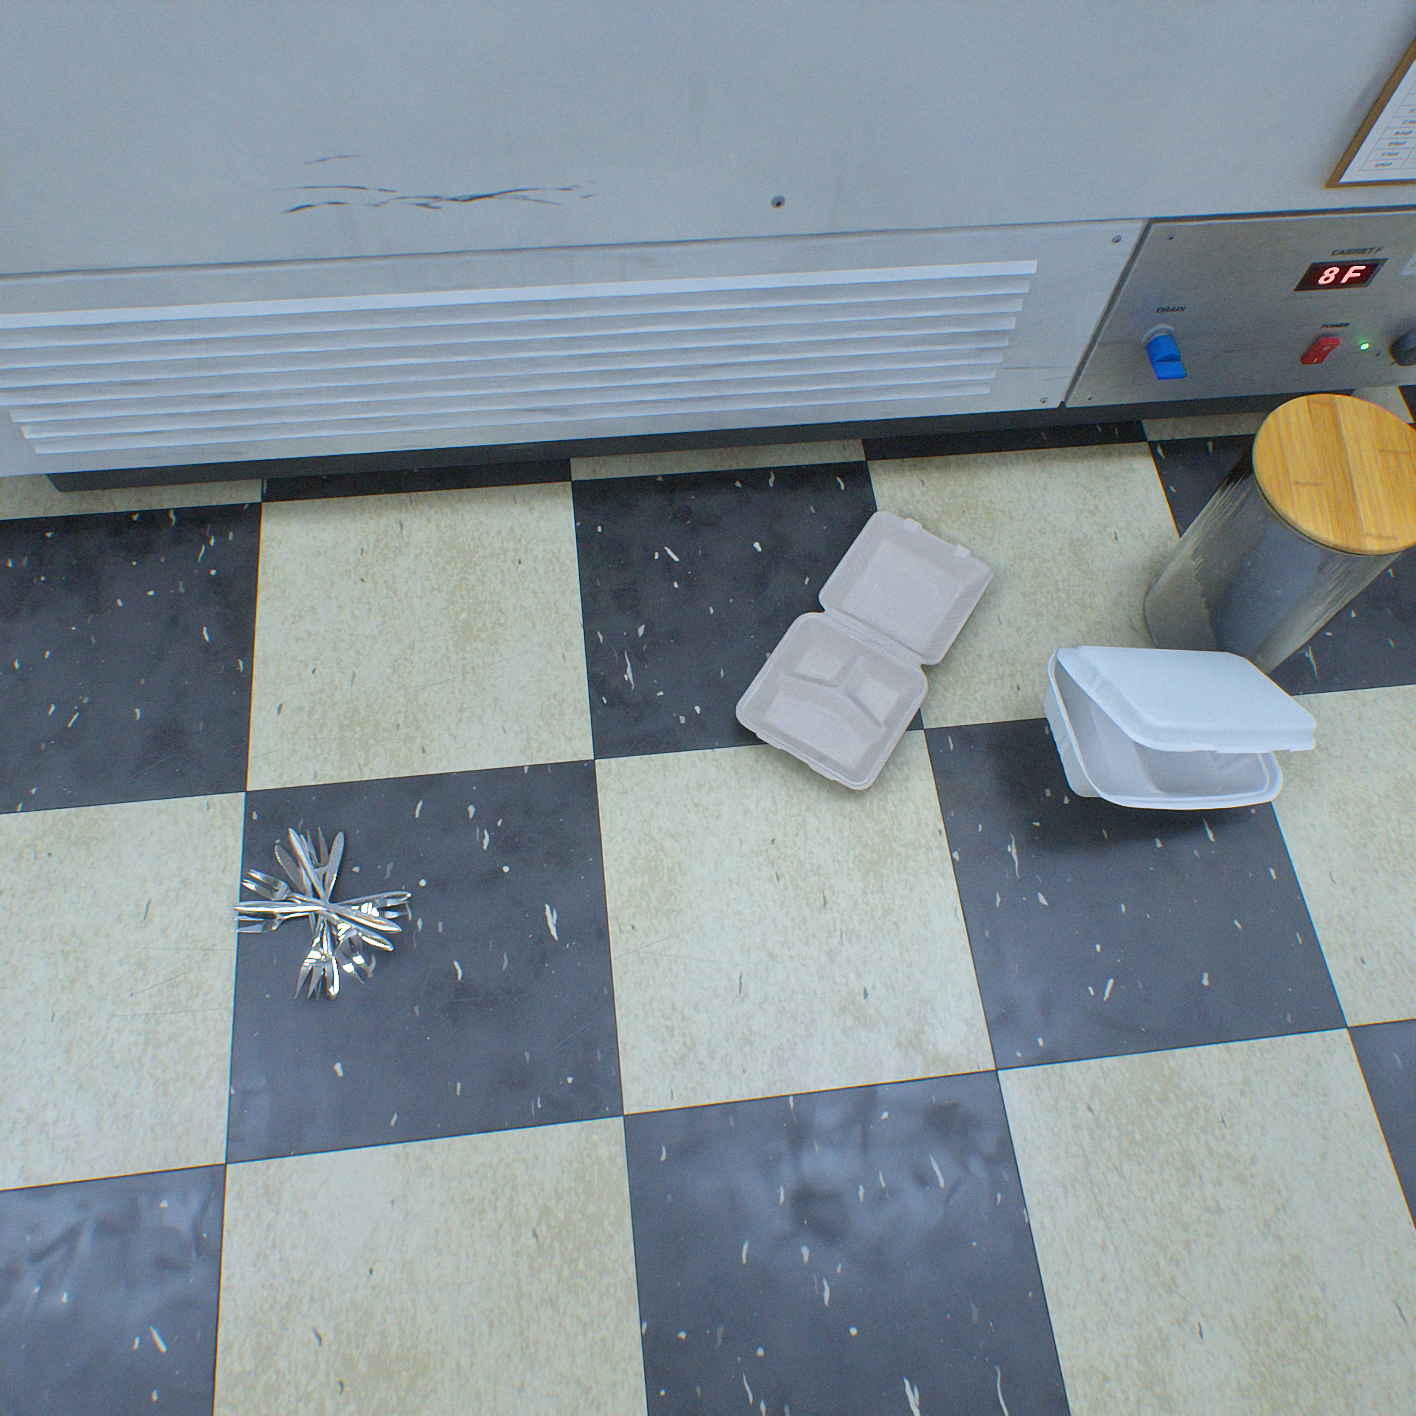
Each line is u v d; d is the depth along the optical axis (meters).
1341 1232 0.928
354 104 0.759
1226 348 1.087
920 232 0.922
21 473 1.041
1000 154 0.857
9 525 1.144
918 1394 0.865
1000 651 1.139
